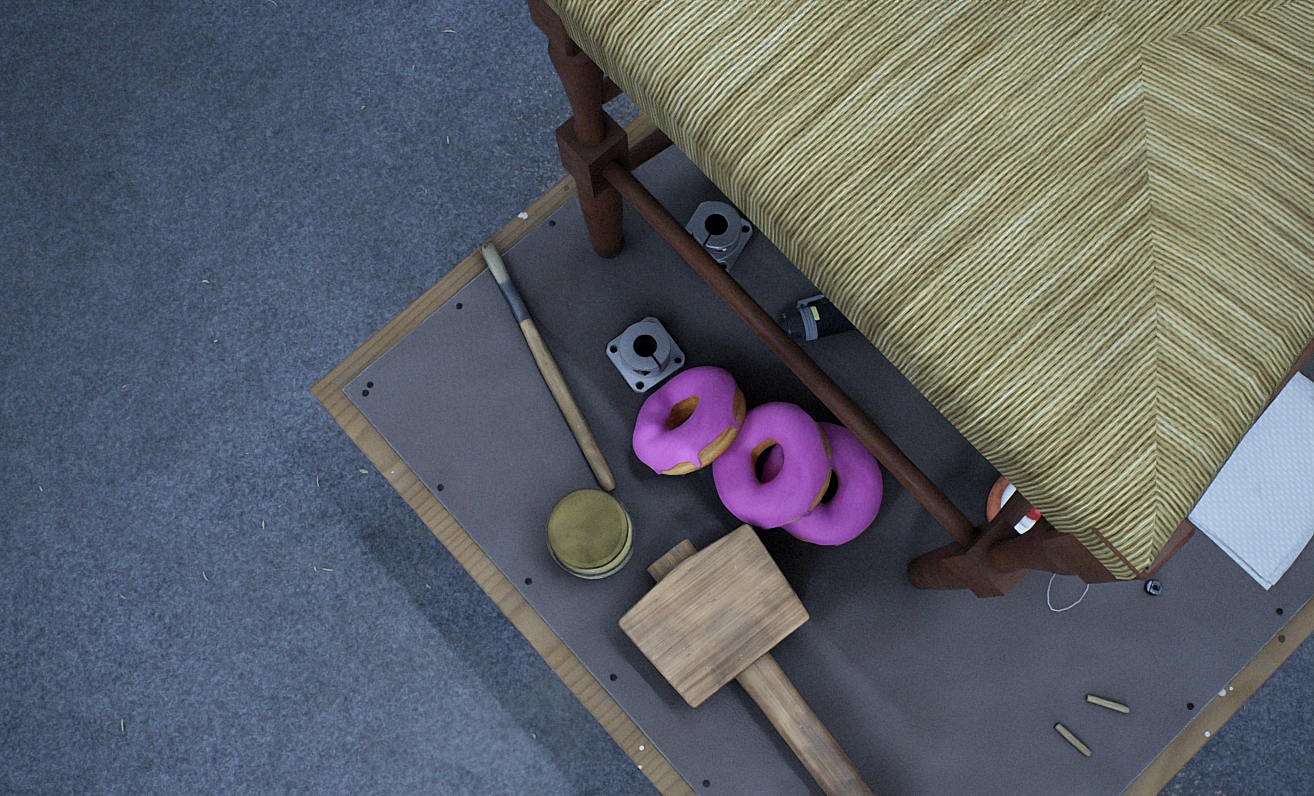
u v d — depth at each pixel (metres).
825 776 0.843
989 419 0.502
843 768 0.845
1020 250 0.503
